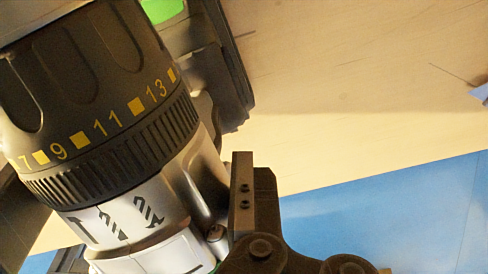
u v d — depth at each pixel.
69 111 0.073
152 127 0.084
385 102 0.303
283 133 0.321
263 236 0.076
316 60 0.278
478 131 0.322
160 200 0.092
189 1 0.201
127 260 0.098
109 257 0.098
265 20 0.258
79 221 0.093
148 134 0.083
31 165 0.081
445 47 0.270
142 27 0.081
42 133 0.074
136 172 0.084
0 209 0.091
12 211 0.096
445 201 1.533
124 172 0.083
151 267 0.100
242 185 0.089
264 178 0.099
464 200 1.531
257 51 0.273
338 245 1.711
